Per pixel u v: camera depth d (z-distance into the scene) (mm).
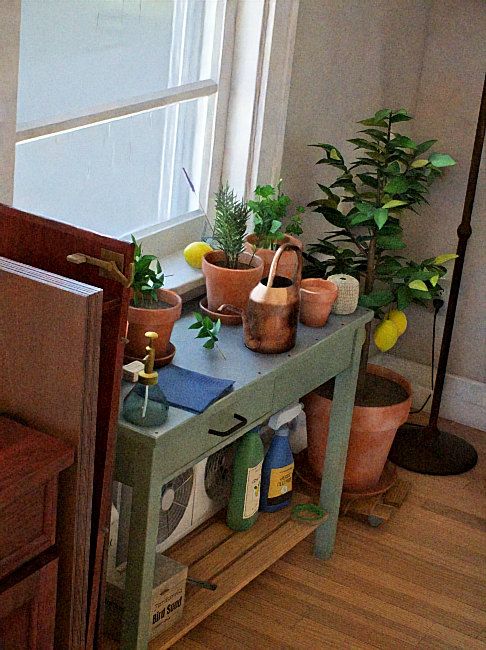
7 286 2001
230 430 2598
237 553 3018
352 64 3477
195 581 2835
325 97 3400
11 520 1894
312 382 2943
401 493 3483
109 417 2223
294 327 2804
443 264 3978
